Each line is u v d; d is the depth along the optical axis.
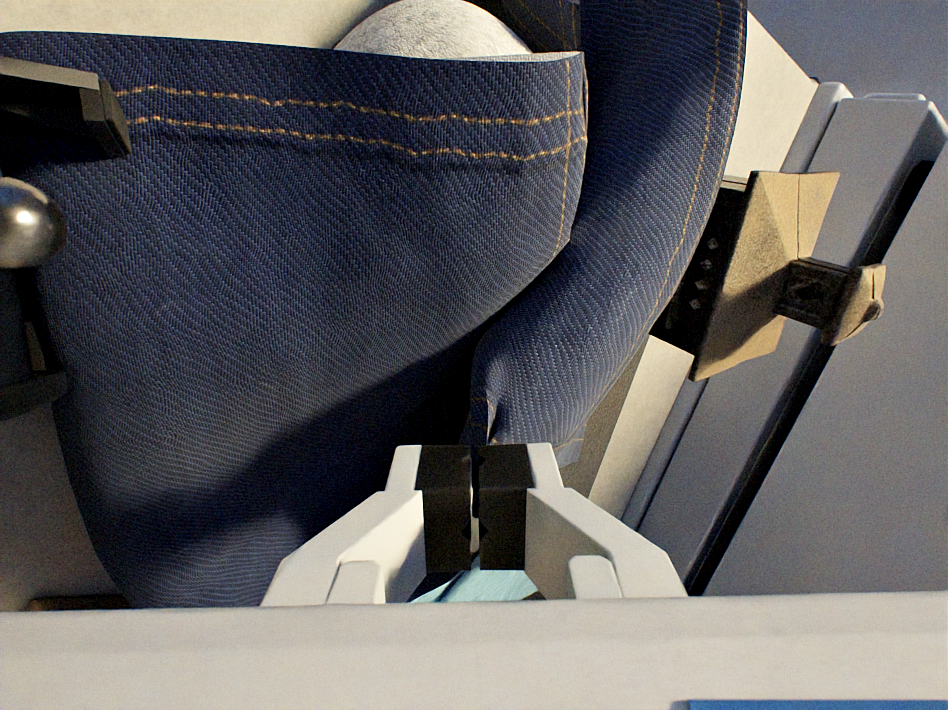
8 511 0.138
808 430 0.391
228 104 0.092
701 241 0.191
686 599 0.052
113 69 0.089
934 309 0.337
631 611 0.050
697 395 0.465
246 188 0.095
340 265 0.101
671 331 0.209
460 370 0.197
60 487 0.143
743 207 0.168
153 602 0.135
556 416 0.111
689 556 0.460
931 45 0.844
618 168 0.133
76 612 0.051
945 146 0.338
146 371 0.099
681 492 0.470
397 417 0.152
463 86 0.086
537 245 0.107
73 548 0.152
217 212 0.095
